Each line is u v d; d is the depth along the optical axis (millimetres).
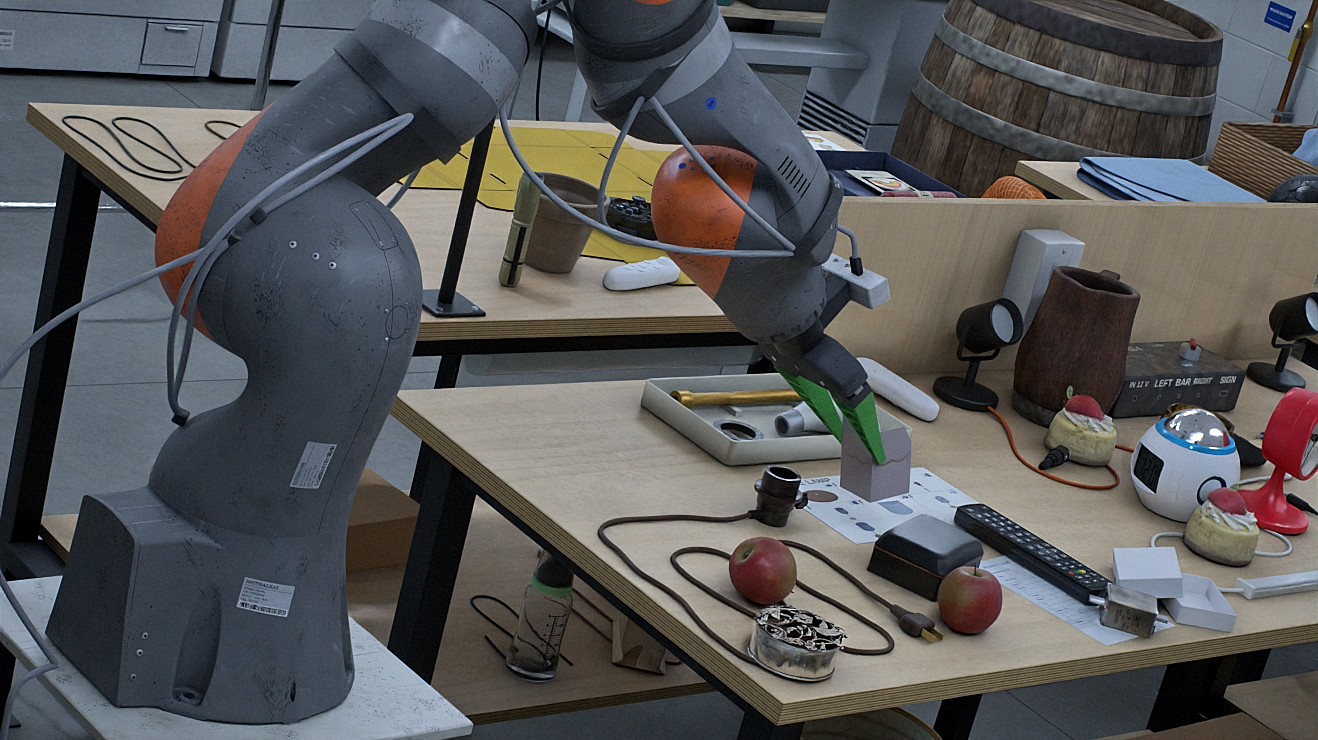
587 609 3748
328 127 2206
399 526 3698
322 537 2257
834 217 2458
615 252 3399
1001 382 3307
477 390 2844
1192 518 2932
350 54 2213
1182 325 3544
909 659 2481
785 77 8429
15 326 4989
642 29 2314
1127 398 3277
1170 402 3335
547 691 3488
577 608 3743
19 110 6197
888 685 2418
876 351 3194
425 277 3139
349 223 2159
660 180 2477
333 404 2173
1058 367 3152
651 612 2468
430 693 2381
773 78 8376
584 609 3746
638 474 2737
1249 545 2907
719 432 2821
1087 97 5459
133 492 2259
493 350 3141
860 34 6136
